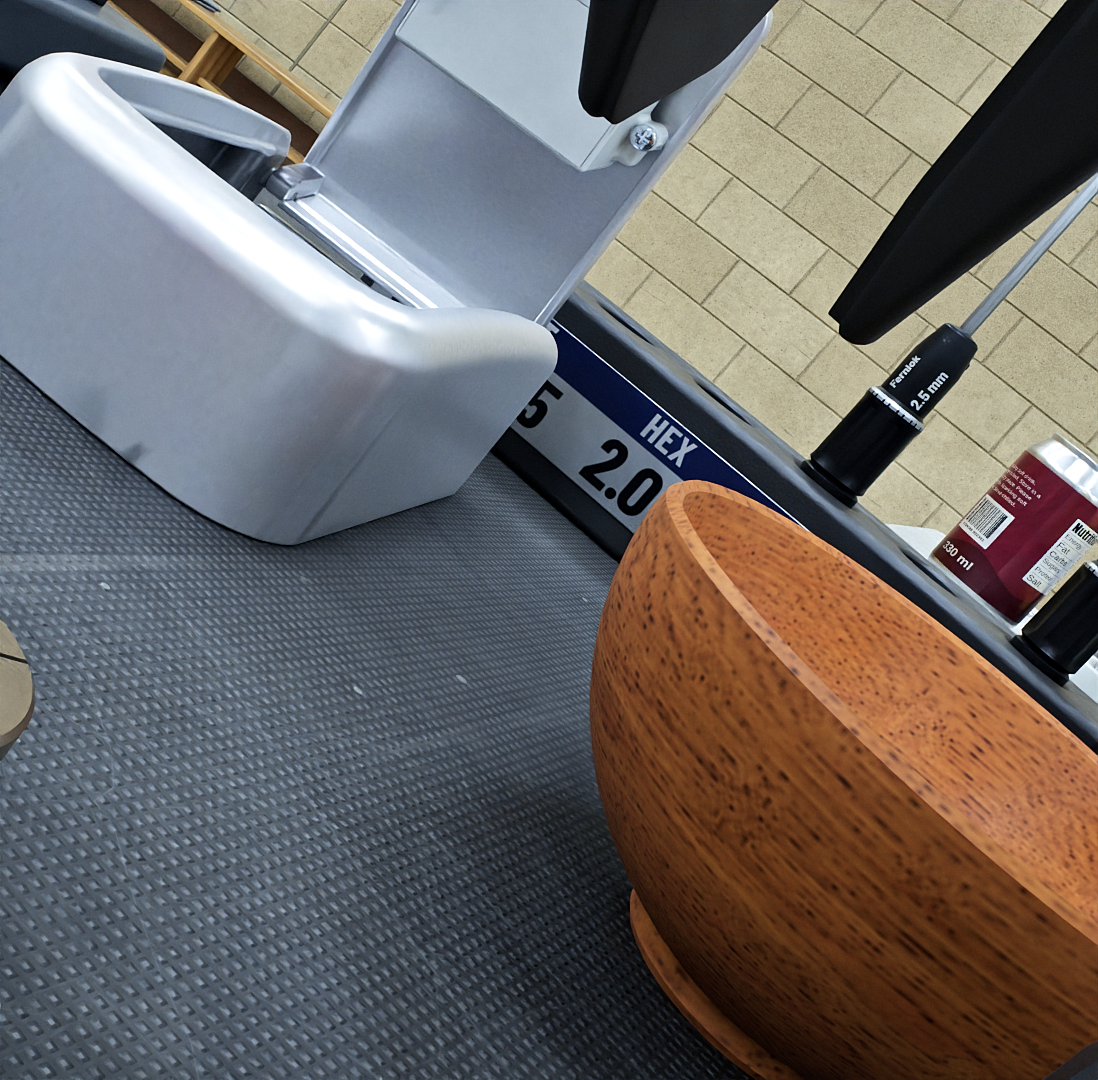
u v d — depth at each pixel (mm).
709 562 175
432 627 261
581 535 387
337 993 151
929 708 259
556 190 332
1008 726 257
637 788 178
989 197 74
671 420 381
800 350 5196
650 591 181
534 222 336
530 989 177
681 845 171
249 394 228
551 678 278
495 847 204
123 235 227
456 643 262
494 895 192
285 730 193
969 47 4973
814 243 5178
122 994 130
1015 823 251
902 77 5060
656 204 5391
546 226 336
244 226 227
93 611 186
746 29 96
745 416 412
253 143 319
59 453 219
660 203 5385
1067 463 810
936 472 5022
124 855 148
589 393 389
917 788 149
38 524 196
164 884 148
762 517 239
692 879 170
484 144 335
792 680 158
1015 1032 150
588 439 389
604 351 388
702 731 166
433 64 310
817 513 368
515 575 319
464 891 188
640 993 194
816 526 368
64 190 229
